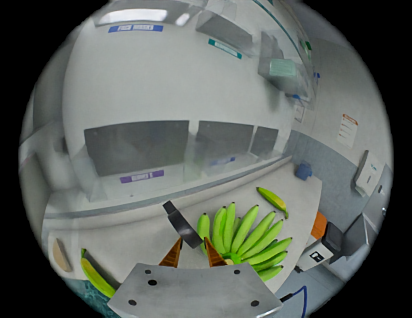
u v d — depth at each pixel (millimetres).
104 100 141
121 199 257
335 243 352
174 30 126
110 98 147
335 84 421
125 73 138
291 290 381
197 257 259
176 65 183
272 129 518
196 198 428
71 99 88
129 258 199
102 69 104
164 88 199
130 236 265
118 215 266
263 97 371
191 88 229
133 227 297
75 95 91
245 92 315
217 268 80
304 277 466
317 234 551
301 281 434
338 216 550
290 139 815
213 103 280
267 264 173
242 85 295
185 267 224
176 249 142
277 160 819
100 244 190
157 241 280
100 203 219
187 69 199
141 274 57
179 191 384
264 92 361
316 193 592
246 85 303
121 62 120
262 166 679
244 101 331
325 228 596
